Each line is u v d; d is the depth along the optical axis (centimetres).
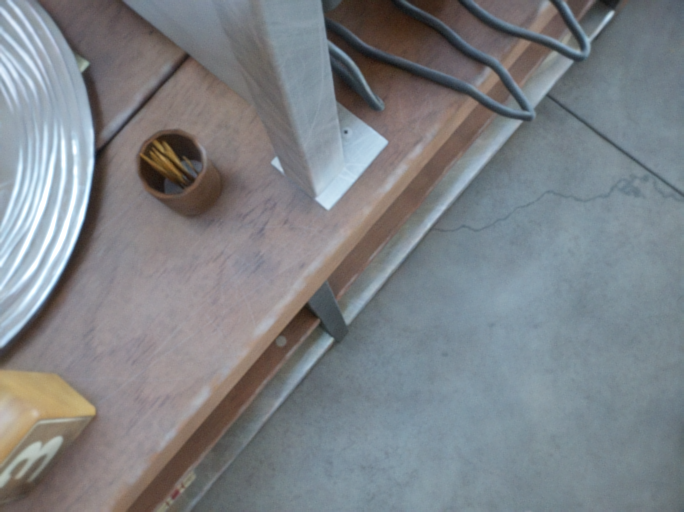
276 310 50.2
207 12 34.5
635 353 135.6
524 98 51.1
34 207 50.4
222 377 49.7
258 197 51.6
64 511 48.5
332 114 40.7
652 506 130.6
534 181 142.5
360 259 95.0
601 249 139.4
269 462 135.7
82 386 49.9
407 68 52.1
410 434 135.2
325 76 35.7
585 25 135.0
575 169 142.5
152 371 49.8
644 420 133.3
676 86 144.4
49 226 49.7
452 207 142.5
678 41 146.0
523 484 132.5
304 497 134.2
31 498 48.8
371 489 133.9
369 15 53.7
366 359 138.2
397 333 138.7
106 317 50.7
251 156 52.2
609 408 134.0
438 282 140.0
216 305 50.4
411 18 53.4
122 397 49.6
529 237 140.6
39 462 46.0
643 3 147.9
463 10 53.3
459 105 52.3
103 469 48.8
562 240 140.1
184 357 49.9
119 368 50.0
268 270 50.7
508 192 142.4
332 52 48.0
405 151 51.6
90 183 50.2
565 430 133.8
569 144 143.4
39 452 44.8
